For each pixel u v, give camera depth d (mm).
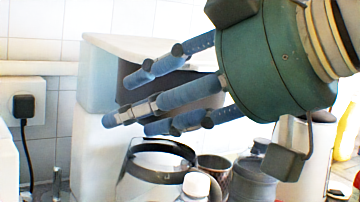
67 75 682
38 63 643
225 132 1011
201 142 967
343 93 1341
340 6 225
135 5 744
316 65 242
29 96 603
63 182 749
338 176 983
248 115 271
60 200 665
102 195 603
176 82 434
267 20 240
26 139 687
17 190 273
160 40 609
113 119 347
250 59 246
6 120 609
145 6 758
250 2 241
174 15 807
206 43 333
